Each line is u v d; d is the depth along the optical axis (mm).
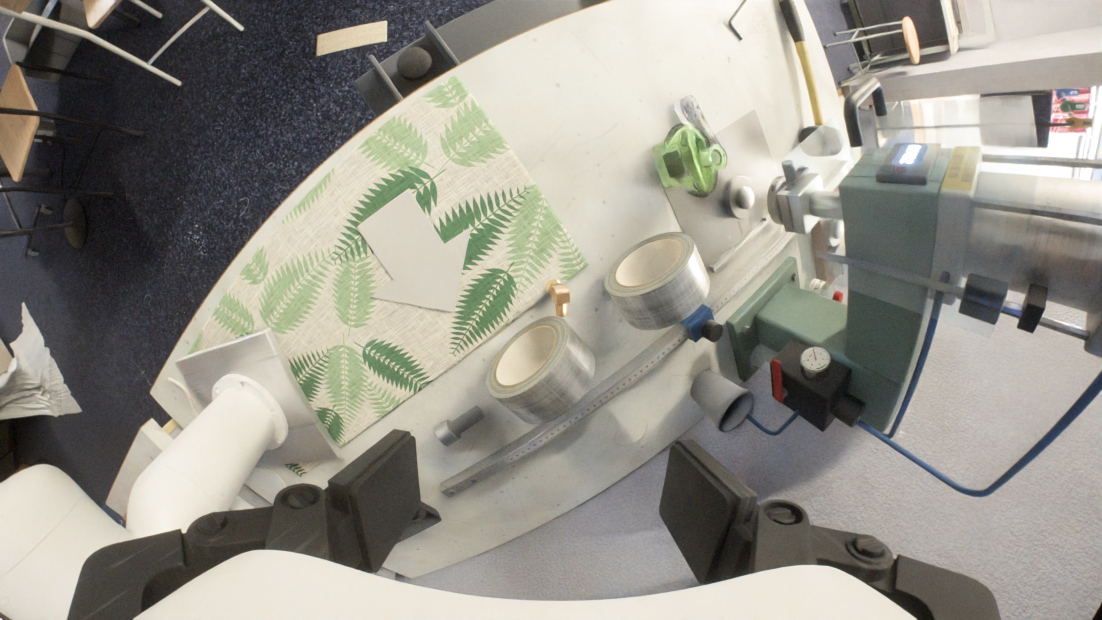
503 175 301
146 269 756
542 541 466
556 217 326
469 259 319
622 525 420
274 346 278
